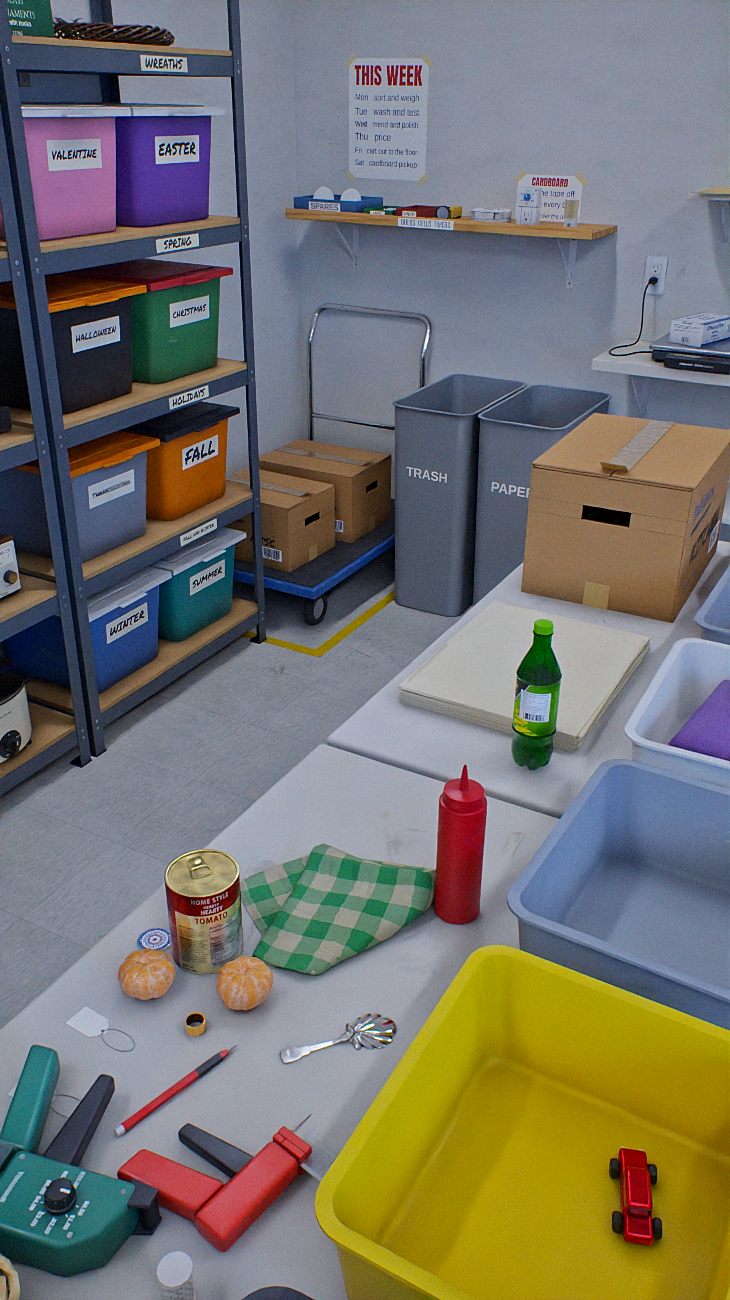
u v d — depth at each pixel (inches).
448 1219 36.37
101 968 46.68
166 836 101.92
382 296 153.32
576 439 83.13
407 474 138.92
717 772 53.05
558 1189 37.40
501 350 147.81
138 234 101.35
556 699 58.44
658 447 81.40
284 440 165.59
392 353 156.19
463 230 133.59
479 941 48.38
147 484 118.22
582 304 139.86
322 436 168.04
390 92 141.03
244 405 154.10
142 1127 39.61
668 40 123.25
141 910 49.98
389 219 137.84
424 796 58.32
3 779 102.55
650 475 75.35
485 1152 38.64
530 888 44.56
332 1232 30.66
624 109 128.27
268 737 117.78
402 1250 35.40
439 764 61.13
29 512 107.69
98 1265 34.76
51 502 99.25
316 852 52.32
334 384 163.13
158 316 109.00
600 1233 36.02
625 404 142.39
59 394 96.98
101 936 89.83
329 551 144.93
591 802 50.21
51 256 92.68
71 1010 44.56
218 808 105.98
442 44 135.49
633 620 78.32
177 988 45.67
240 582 155.17
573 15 126.98
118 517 111.10
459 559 141.26
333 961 46.54
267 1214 36.63
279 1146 37.91
